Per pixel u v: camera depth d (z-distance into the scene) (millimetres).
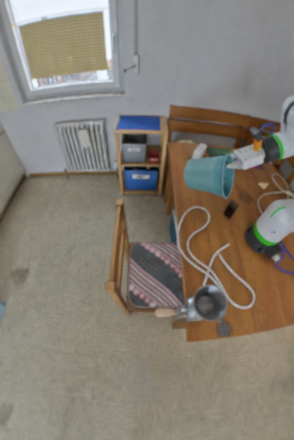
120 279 742
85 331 1136
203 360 1038
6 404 749
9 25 814
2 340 1011
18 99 1286
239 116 1436
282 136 539
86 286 1338
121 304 750
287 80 1130
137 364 1022
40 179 2053
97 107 1445
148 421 794
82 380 932
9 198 1796
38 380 890
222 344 1099
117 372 983
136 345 1100
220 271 683
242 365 999
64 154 1851
